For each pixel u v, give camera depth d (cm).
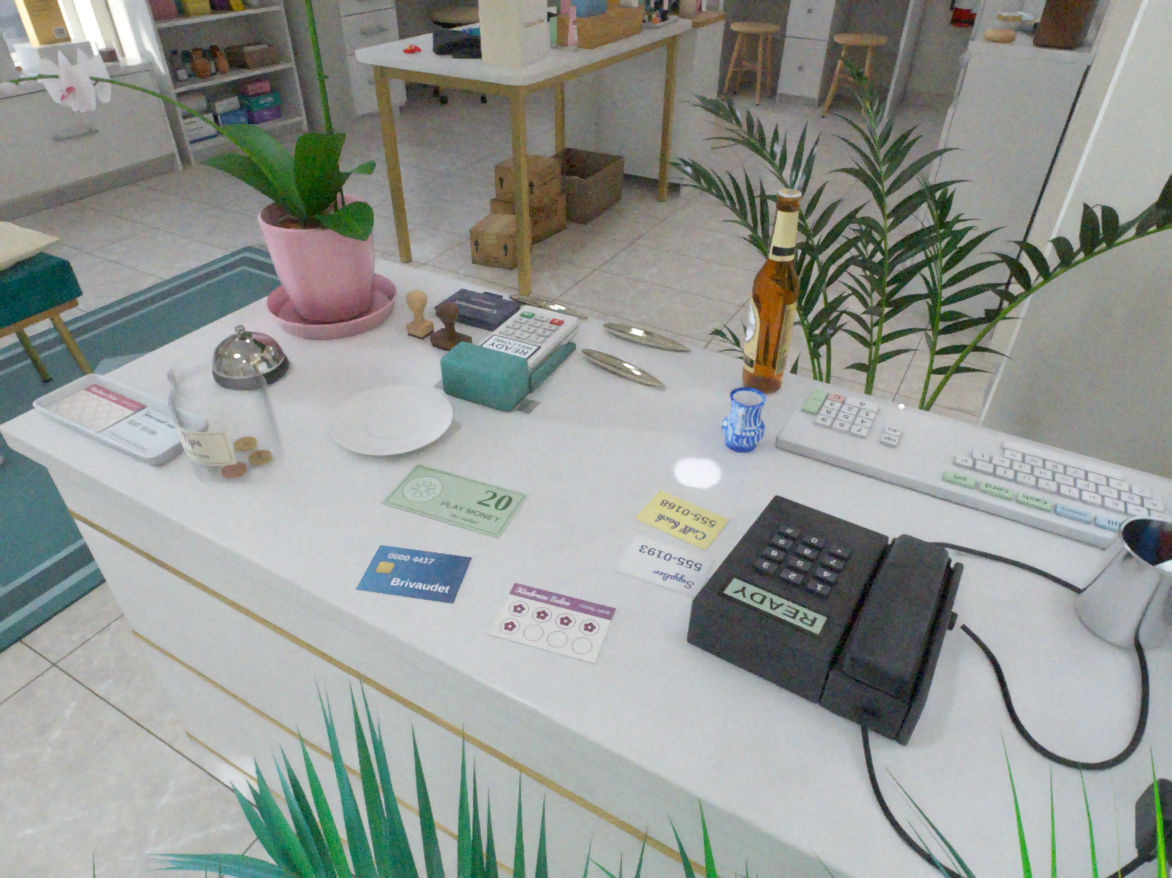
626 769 53.5
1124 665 59.4
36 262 190.8
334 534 69.8
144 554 85.7
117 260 298.9
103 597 162.2
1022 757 53.1
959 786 51.3
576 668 58.5
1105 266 105.9
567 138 380.0
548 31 291.4
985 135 232.7
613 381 91.3
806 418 83.3
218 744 112.9
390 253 307.9
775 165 129.7
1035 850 48.0
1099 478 75.4
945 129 237.2
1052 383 117.4
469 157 410.7
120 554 90.3
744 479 76.9
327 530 70.2
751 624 55.6
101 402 84.8
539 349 90.3
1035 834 48.8
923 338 257.5
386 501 73.3
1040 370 117.3
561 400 87.9
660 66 338.6
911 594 56.3
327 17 413.4
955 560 68.2
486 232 290.6
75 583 164.6
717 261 305.9
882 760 52.8
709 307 273.6
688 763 52.4
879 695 52.0
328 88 438.7
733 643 57.2
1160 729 55.0
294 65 427.5
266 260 299.6
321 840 50.9
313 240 91.4
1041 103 221.7
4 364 235.4
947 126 236.5
